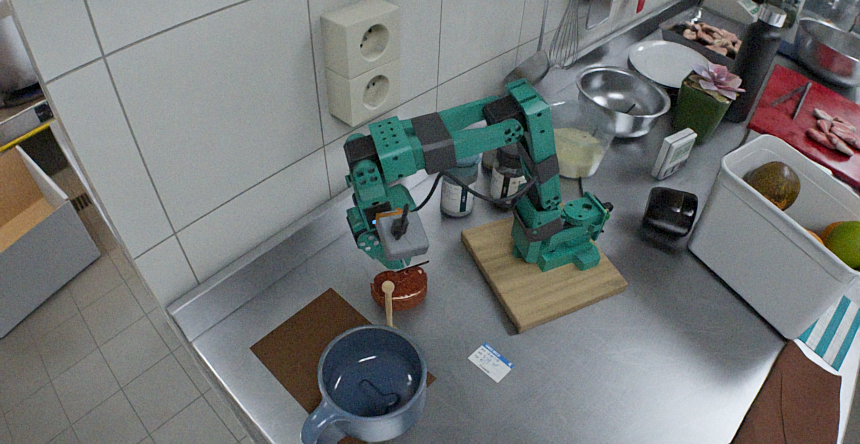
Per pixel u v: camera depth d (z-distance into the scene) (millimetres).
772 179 602
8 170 1692
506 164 663
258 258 561
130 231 424
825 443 452
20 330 1422
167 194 439
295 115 518
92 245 1635
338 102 530
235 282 549
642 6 1043
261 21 422
